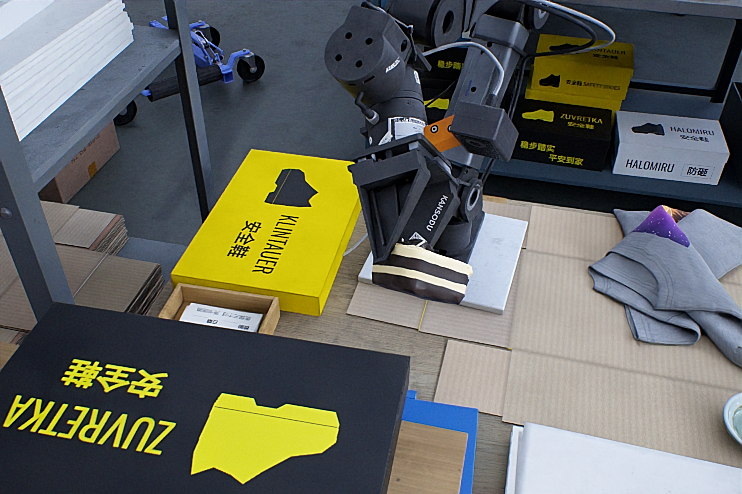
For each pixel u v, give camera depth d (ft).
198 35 11.136
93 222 4.543
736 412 2.777
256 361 2.008
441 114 7.955
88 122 3.001
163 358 2.015
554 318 3.211
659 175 7.698
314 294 3.162
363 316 3.212
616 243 3.624
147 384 1.944
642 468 2.548
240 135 9.481
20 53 2.930
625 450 2.605
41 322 2.117
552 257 3.536
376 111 2.387
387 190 2.273
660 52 11.545
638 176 7.755
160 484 1.711
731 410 2.767
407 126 2.346
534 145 7.830
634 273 3.372
